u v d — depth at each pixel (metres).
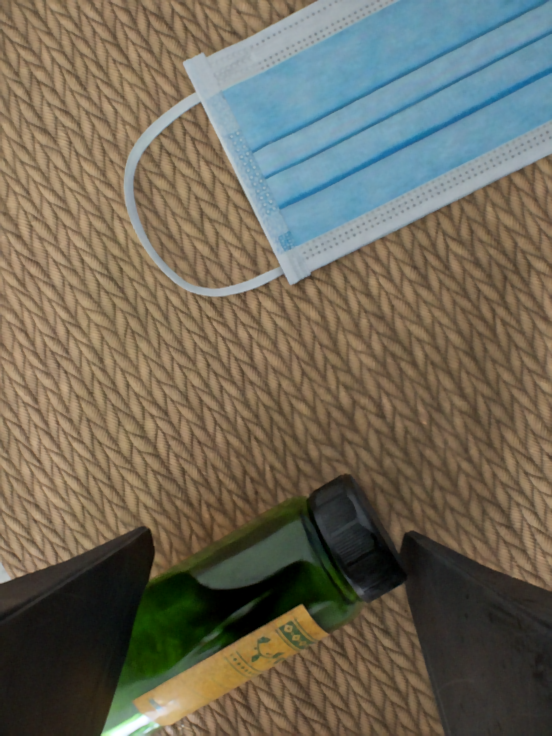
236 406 0.147
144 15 0.145
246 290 0.144
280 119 0.142
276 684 0.148
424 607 0.116
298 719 0.148
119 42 0.146
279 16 0.143
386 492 0.145
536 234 0.140
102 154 0.147
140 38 0.145
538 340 0.141
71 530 0.151
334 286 0.144
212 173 0.145
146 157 0.146
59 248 0.148
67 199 0.148
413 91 0.140
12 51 0.148
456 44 0.139
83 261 0.148
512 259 0.141
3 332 0.150
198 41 0.144
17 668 0.070
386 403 0.144
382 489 0.145
